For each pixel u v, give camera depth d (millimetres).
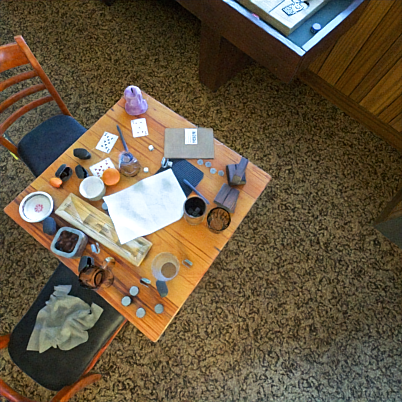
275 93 2162
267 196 1855
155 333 869
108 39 2299
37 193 986
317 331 1577
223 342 1540
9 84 1242
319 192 1879
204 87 2158
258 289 1645
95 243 960
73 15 2378
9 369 1466
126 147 1084
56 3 2418
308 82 2176
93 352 1097
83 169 1032
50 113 2026
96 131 1117
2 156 1891
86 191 1018
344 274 1693
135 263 920
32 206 991
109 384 1455
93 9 2412
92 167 1060
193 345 1530
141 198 1019
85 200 1013
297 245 1746
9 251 1673
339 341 1563
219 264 1688
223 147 1111
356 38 1715
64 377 1060
